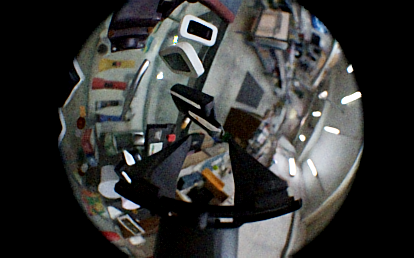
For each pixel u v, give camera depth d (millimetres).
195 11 638
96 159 237
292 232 527
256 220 52
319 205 598
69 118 276
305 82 4649
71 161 274
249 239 587
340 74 1094
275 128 6788
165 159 71
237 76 1878
